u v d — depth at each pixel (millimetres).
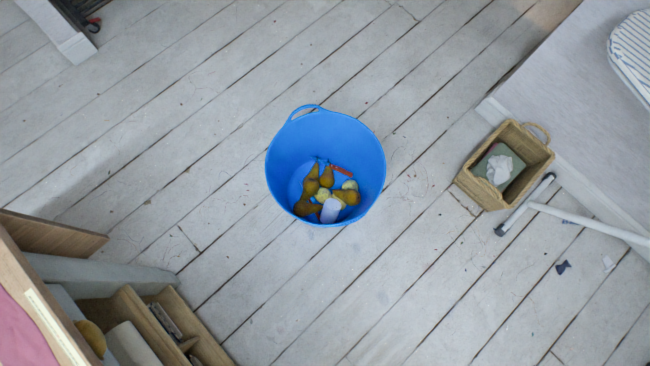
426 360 1472
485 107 1726
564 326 1524
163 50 1839
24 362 604
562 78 1341
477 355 1483
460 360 1475
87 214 1595
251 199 1636
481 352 1486
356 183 1595
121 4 1907
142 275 1208
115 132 1706
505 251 1605
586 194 1616
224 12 1913
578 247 1620
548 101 1456
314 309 1513
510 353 1489
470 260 1589
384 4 1958
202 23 1892
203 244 1574
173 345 1030
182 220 1600
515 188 1582
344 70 1837
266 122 1744
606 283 1579
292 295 1526
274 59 1843
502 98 1630
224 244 1577
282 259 1566
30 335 615
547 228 1640
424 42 1898
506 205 1460
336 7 1944
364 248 1590
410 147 1730
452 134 1756
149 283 1223
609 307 1551
